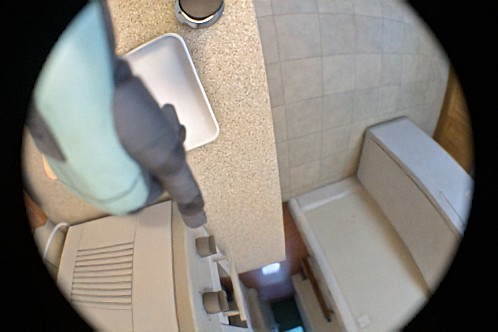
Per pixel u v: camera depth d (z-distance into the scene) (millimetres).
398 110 1615
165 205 365
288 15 956
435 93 1590
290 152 1618
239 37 238
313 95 1338
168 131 81
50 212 326
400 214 1353
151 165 81
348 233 1601
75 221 365
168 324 198
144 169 83
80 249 301
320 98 1365
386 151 1422
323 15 977
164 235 314
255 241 571
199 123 298
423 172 1109
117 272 263
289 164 1699
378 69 1290
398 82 1403
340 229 1651
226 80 274
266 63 1131
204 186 389
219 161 360
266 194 446
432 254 950
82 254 292
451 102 1512
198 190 112
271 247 622
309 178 1878
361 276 1281
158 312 212
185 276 255
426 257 1017
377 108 1539
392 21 1020
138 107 64
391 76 1351
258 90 294
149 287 243
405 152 1292
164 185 99
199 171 364
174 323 200
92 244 310
